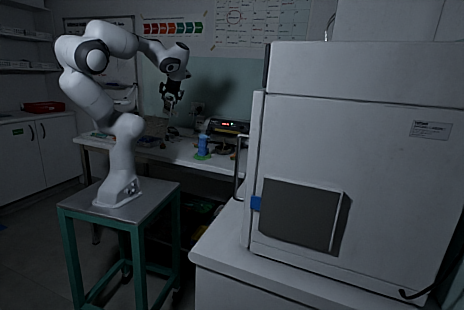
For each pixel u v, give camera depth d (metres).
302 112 0.511
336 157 0.509
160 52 1.087
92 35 0.798
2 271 1.619
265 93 0.550
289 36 1.653
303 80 0.494
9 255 1.757
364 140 0.481
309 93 0.496
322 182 0.533
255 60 1.774
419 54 0.415
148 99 2.221
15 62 2.151
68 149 2.621
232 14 1.754
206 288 0.698
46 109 2.415
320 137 0.510
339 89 0.474
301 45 0.478
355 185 0.509
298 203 0.549
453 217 0.458
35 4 2.243
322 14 1.550
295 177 0.553
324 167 0.523
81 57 0.732
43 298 1.450
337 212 0.521
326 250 0.553
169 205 2.050
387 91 0.445
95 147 1.626
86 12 2.235
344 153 0.501
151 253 1.859
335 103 0.483
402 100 0.440
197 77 1.982
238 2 1.718
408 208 0.483
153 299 1.487
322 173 0.528
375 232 0.519
